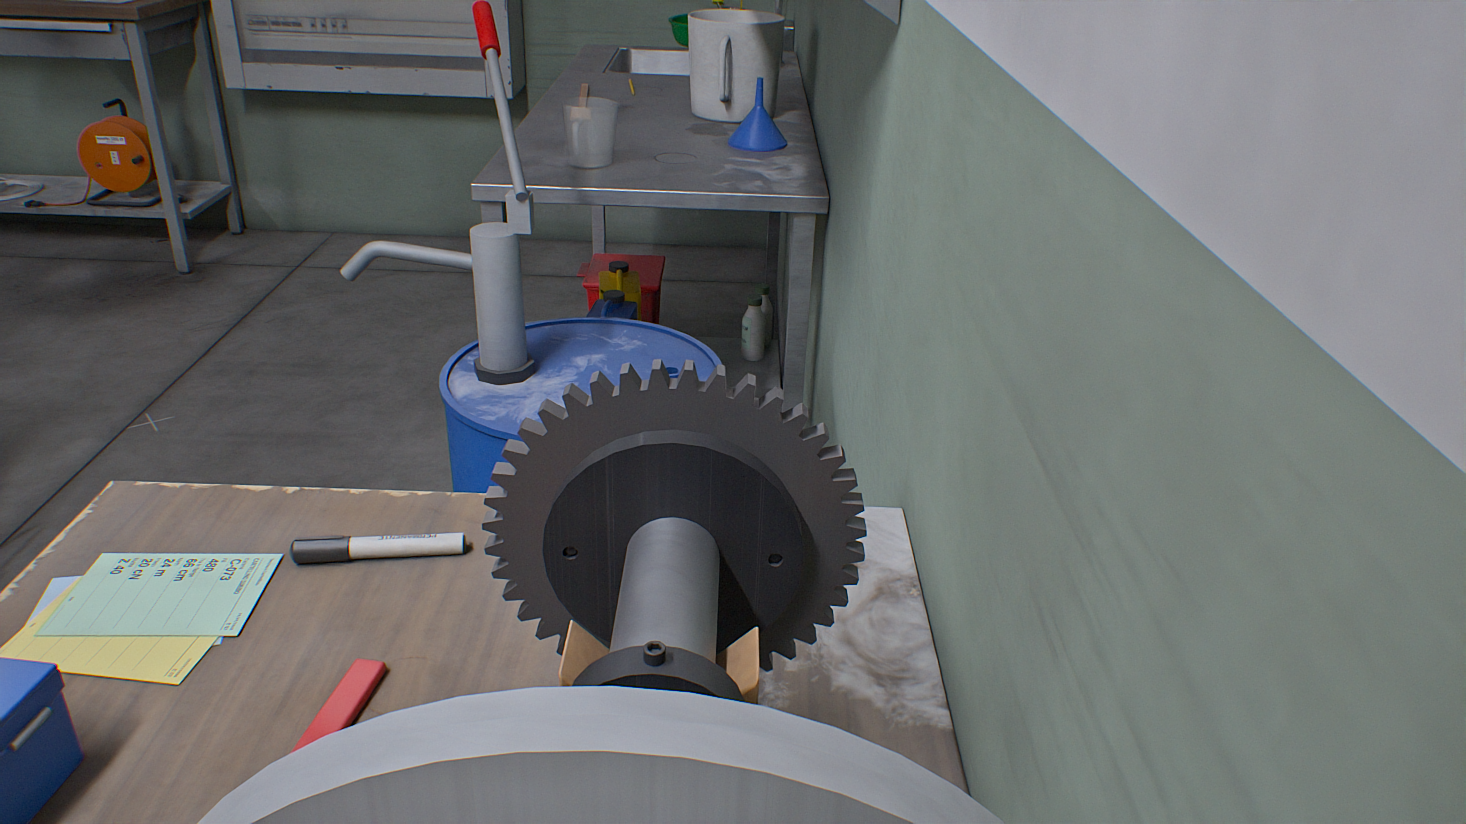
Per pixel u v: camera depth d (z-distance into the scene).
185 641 0.766
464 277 3.898
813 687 0.748
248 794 0.281
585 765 0.256
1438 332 0.242
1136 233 0.426
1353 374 0.275
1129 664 0.418
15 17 3.431
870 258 1.252
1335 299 0.284
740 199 1.805
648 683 0.442
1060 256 0.524
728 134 2.165
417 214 4.254
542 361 1.538
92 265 3.879
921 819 0.267
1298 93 0.306
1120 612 0.429
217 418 2.910
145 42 3.495
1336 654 0.278
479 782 0.259
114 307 3.550
